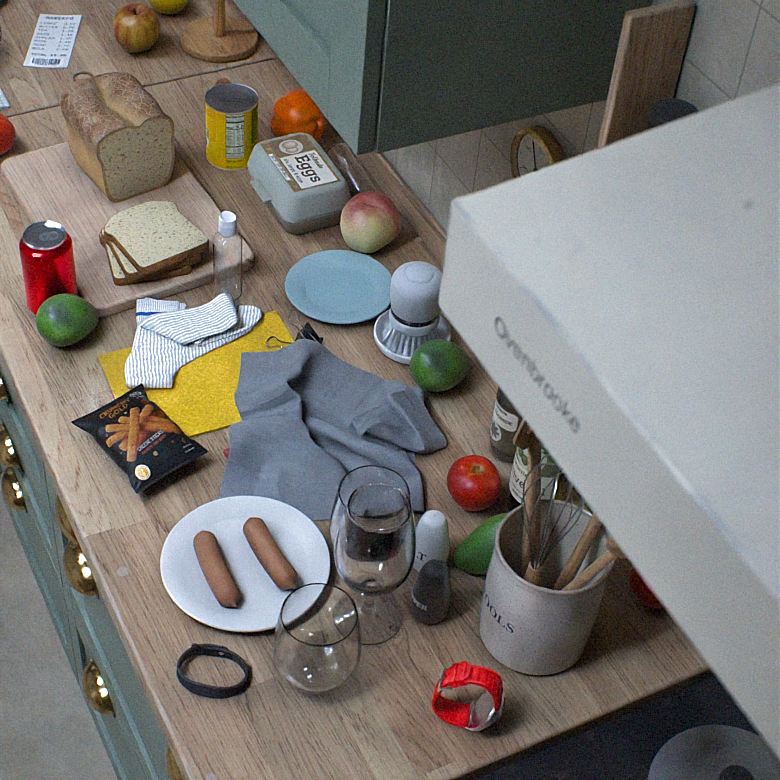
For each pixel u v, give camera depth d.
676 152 0.742
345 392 1.750
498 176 1.728
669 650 1.513
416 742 1.414
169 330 1.772
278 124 2.077
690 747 1.324
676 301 0.711
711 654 0.692
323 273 1.894
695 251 0.715
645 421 0.697
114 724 2.107
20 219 1.943
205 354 1.776
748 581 0.645
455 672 1.387
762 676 0.655
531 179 0.789
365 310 1.843
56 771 2.349
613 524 0.746
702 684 1.491
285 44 1.391
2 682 2.462
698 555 0.678
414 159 1.931
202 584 1.523
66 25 2.300
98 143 1.865
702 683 1.492
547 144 1.572
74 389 1.723
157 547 1.563
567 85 1.369
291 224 1.931
